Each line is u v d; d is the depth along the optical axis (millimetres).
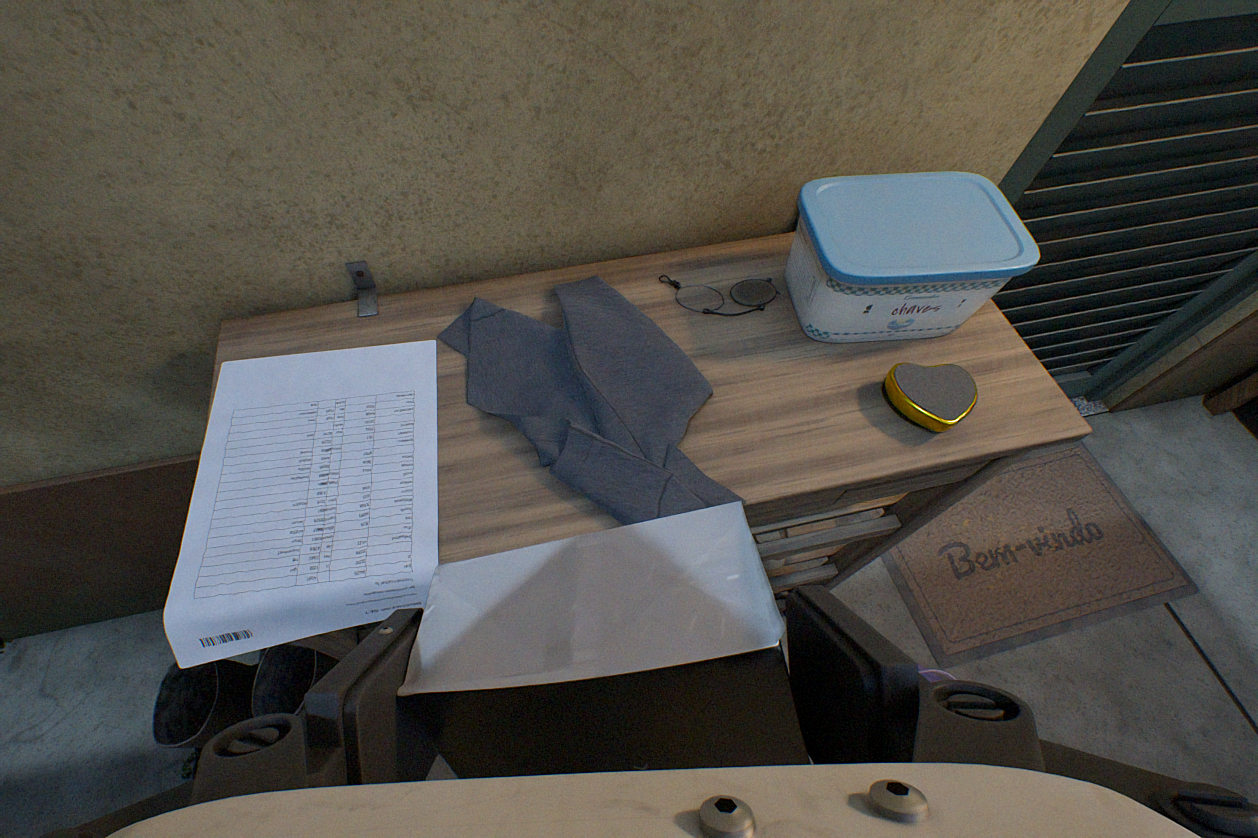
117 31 384
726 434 525
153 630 1203
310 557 463
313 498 492
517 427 512
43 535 875
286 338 581
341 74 435
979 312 601
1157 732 1110
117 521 887
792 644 116
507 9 422
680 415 508
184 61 406
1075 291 1074
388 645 103
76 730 1109
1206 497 1362
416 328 588
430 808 50
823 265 502
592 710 94
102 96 414
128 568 1030
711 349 575
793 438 523
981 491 1359
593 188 570
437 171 519
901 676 81
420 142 493
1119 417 1475
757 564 97
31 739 1101
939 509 711
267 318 595
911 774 51
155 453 782
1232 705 1135
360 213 538
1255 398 1505
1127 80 667
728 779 52
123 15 377
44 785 1063
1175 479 1385
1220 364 1345
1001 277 497
